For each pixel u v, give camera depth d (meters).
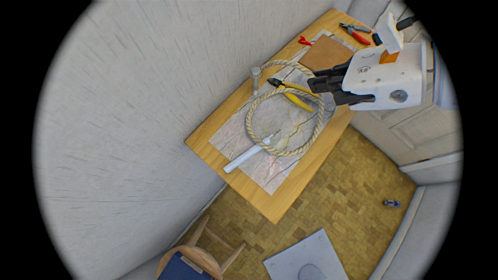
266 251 0.969
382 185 1.057
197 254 0.578
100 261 0.309
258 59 0.327
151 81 0.168
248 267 0.944
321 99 0.286
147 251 0.601
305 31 0.392
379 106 0.180
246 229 1.010
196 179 0.527
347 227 0.991
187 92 0.230
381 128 0.980
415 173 0.987
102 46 0.102
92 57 0.101
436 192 0.835
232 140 0.308
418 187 1.016
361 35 0.392
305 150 0.300
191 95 0.242
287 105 0.326
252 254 0.966
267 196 0.279
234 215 1.036
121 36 0.110
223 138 0.310
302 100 0.329
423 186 0.974
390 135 0.959
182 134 0.293
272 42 0.321
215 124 0.319
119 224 0.296
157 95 0.189
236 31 0.218
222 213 1.041
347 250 0.948
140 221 0.374
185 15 0.143
